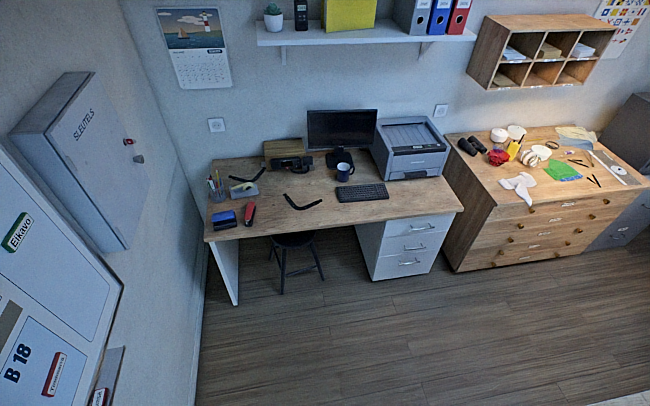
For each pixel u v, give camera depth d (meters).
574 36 1.628
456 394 1.794
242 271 2.295
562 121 2.326
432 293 2.233
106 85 1.171
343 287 2.238
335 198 1.792
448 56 1.804
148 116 1.538
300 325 2.035
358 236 2.483
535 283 2.323
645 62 2.090
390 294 2.214
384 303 2.165
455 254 2.231
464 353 1.954
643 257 2.531
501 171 1.926
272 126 1.910
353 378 1.831
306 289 2.215
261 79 1.699
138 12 1.391
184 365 1.648
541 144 2.149
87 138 0.864
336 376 1.834
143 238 1.336
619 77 2.138
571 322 2.123
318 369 1.857
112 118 1.011
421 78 1.870
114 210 0.961
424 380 1.838
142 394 1.182
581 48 1.705
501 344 2.001
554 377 1.878
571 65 1.876
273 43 1.333
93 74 0.933
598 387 1.849
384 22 1.552
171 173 1.779
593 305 2.217
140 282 1.265
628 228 2.390
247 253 2.406
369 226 2.132
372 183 1.894
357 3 1.376
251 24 1.506
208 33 1.492
